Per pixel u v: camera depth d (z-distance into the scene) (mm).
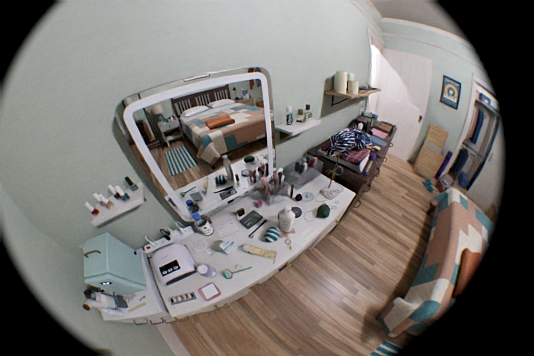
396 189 1435
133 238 601
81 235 397
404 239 870
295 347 367
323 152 955
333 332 406
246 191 808
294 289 861
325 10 522
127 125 356
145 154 431
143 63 334
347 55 849
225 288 459
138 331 278
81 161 337
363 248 1000
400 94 1447
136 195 451
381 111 1922
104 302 240
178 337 461
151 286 440
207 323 635
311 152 1019
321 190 844
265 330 566
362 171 776
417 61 853
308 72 724
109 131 372
